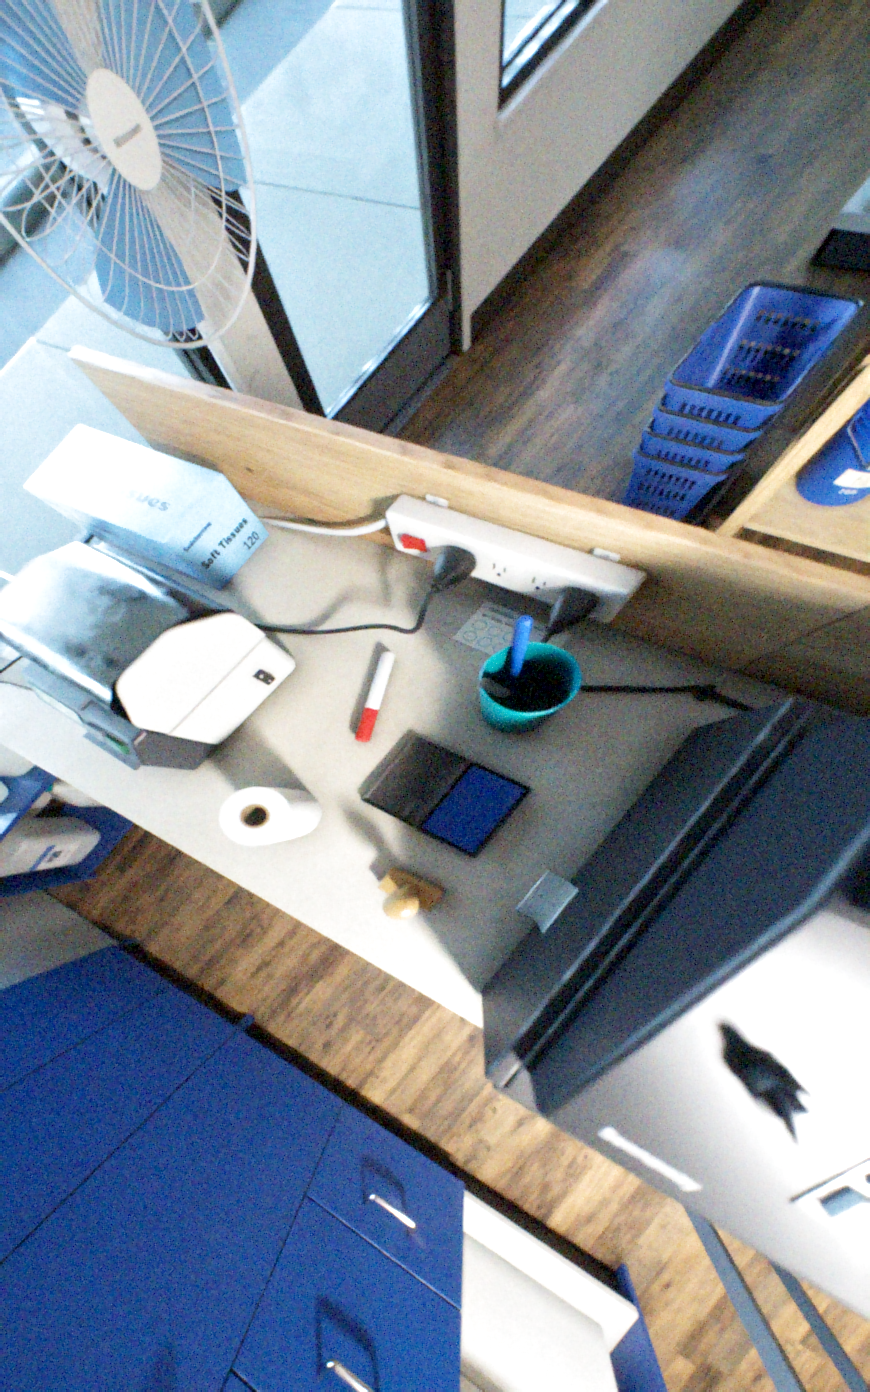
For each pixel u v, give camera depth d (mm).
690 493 1120
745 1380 954
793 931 156
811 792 196
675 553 258
